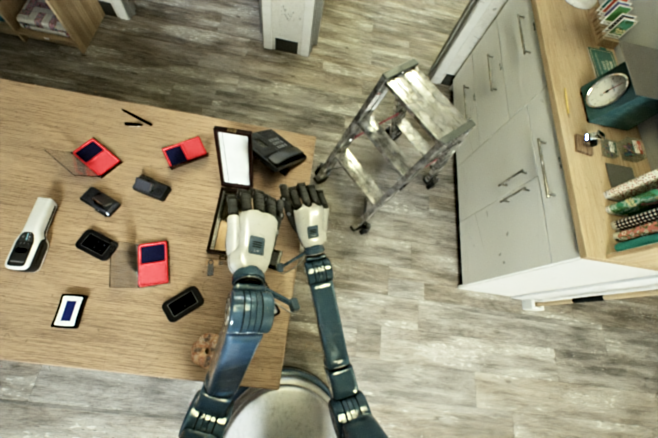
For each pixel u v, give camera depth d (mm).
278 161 984
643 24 1360
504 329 1809
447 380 1667
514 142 1529
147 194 998
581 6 1531
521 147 1473
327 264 913
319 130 2114
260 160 1003
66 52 2049
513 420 1643
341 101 2227
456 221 2015
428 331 1743
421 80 1371
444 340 1738
